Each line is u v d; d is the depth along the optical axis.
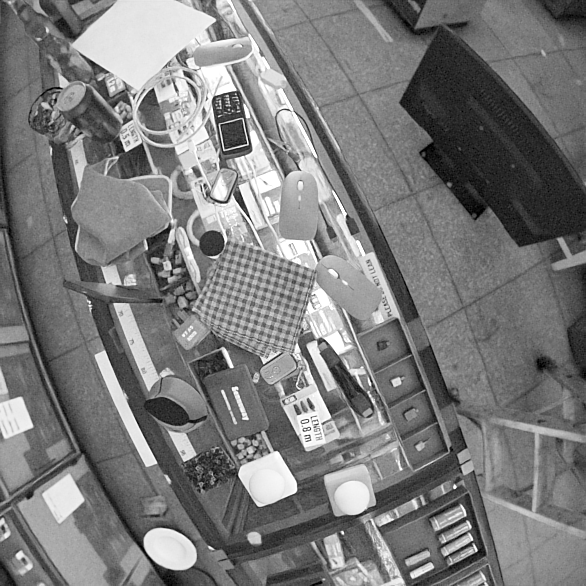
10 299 1.279
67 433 1.303
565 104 1.503
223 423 0.448
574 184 0.872
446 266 1.441
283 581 0.427
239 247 0.478
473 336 1.422
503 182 1.181
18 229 1.455
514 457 1.383
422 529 0.457
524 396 1.403
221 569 1.349
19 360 1.214
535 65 1.518
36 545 0.787
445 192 1.462
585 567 1.314
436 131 1.328
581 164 1.478
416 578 0.449
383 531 0.443
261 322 0.478
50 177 1.471
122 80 0.506
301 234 0.469
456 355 1.417
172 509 1.371
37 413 1.187
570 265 1.312
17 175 1.474
